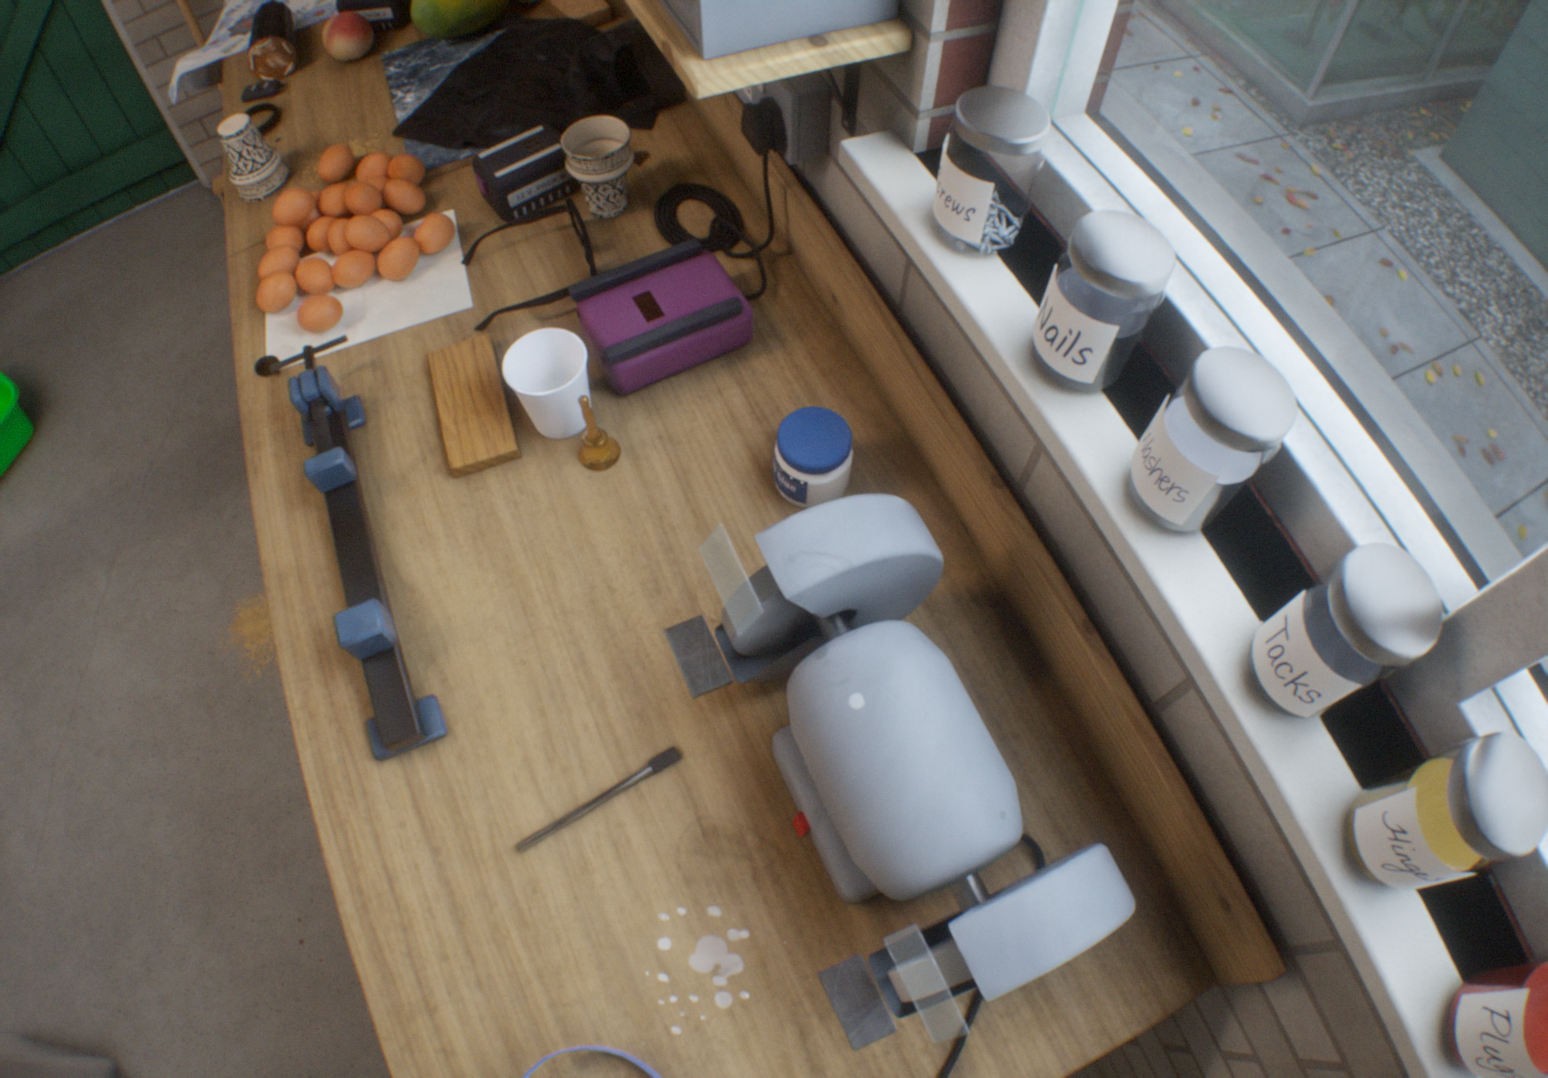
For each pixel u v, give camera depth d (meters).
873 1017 0.562
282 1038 1.373
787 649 0.726
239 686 1.685
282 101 1.184
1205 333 0.567
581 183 0.986
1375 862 0.427
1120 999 0.651
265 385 0.929
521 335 0.955
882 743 0.569
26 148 1.994
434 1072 0.622
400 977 0.656
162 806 1.562
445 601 0.811
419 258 1.012
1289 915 0.582
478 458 0.861
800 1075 0.629
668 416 0.904
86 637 1.725
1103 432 0.588
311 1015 1.397
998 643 0.794
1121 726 0.682
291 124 1.154
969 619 0.805
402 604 0.809
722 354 0.930
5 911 1.429
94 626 1.738
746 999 0.656
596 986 0.659
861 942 0.677
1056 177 0.644
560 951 0.671
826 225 0.908
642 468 0.876
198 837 1.538
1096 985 0.657
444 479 0.871
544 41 1.194
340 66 1.220
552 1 1.239
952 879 0.551
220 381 2.048
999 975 0.472
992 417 0.776
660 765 0.737
